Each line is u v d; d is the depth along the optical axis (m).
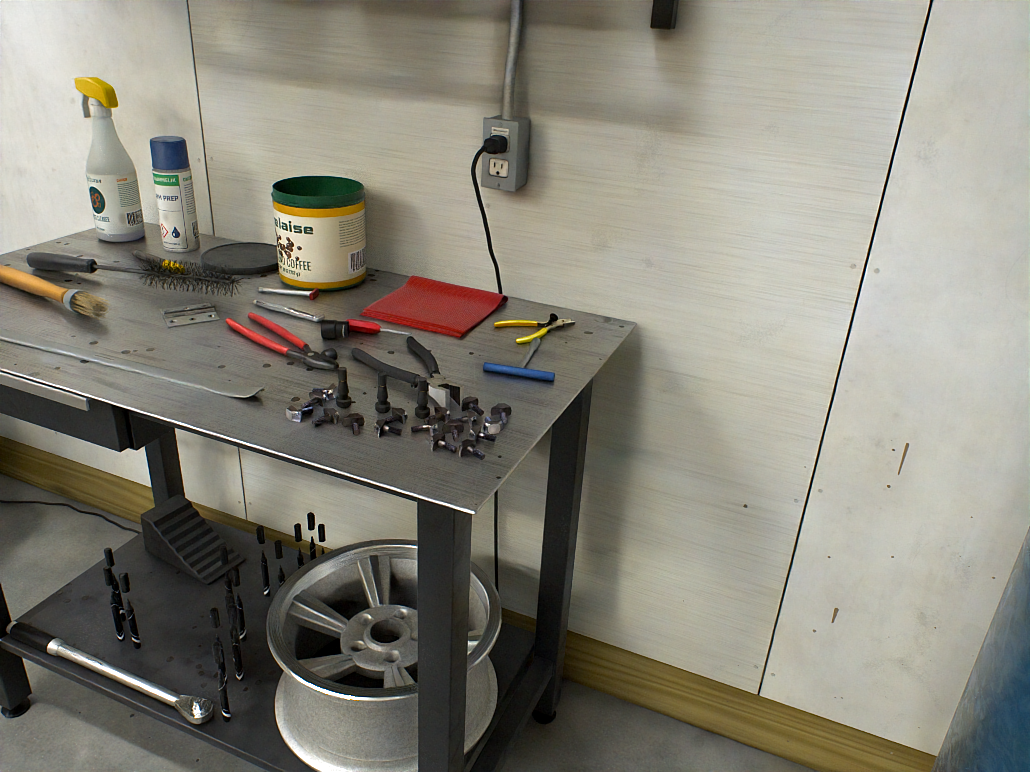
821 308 1.267
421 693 1.098
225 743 1.377
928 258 1.180
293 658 1.297
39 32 1.668
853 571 1.421
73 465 2.215
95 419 1.125
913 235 1.176
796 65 1.150
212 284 1.378
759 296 1.298
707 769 1.618
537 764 1.607
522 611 1.768
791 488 1.406
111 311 1.288
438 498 0.886
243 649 1.564
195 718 1.392
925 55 1.085
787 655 1.543
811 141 1.181
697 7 1.171
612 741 1.665
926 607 1.393
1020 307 1.158
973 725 0.926
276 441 0.972
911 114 1.118
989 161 1.104
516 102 1.331
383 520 1.826
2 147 1.841
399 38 1.367
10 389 1.176
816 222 1.221
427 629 1.044
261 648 1.568
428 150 1.427
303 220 1.351
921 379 1.250
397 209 1.498
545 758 1.621
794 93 1.165
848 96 1.140
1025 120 1.070
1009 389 1.206
